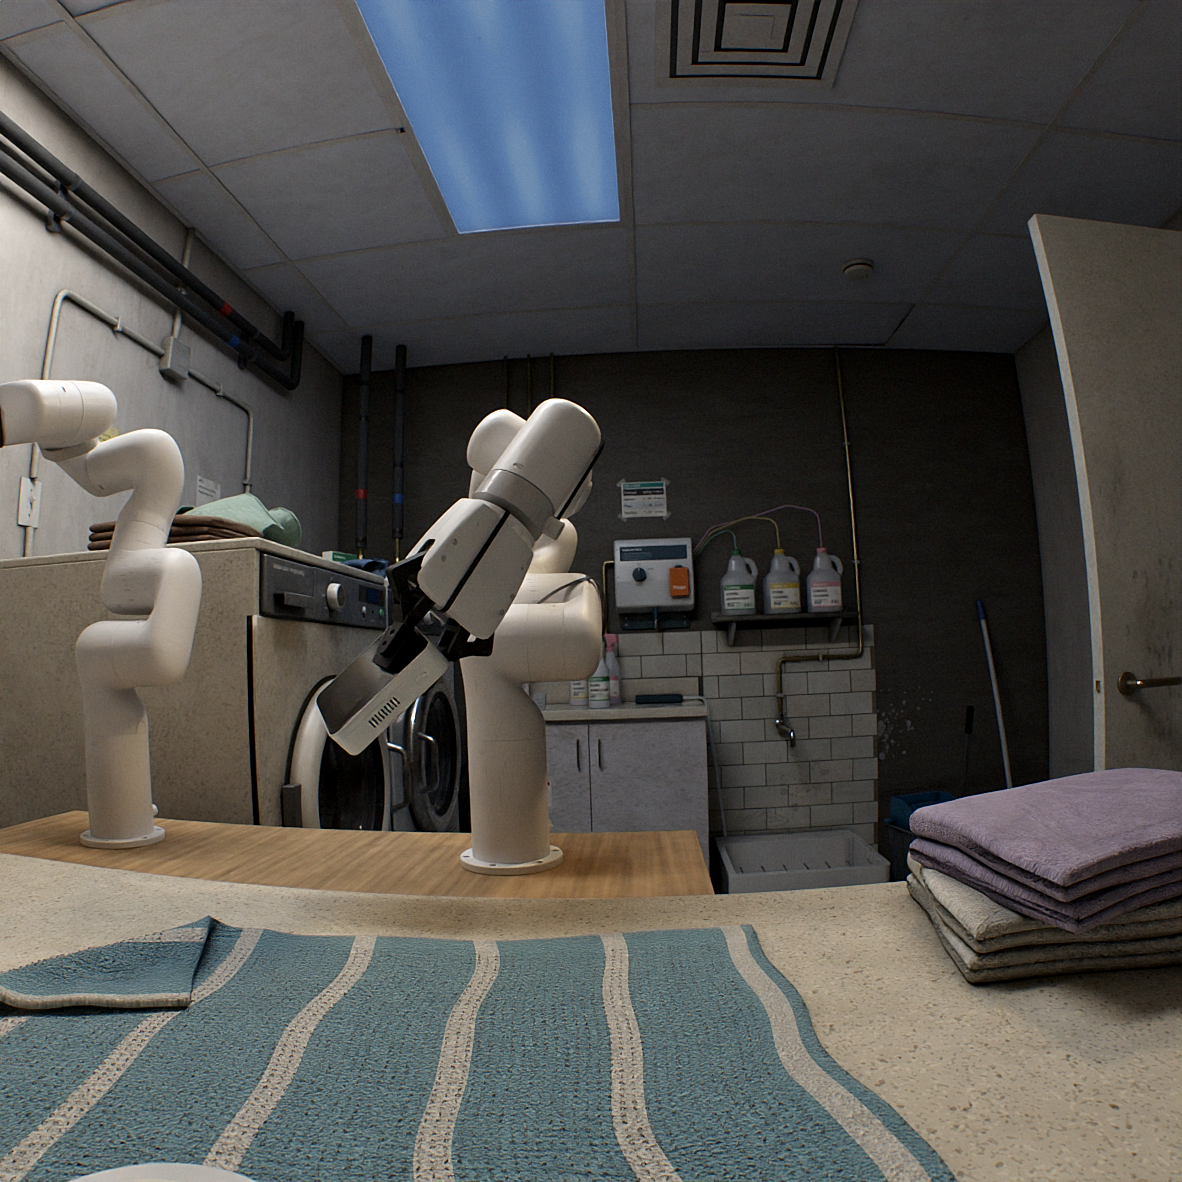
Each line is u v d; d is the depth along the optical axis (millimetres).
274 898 613
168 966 415
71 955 393
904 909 540
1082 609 2875
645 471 3389
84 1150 233
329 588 1550
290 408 2943
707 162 1986
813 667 3271
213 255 2260
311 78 1519
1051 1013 337
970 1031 335
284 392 2882
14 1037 310
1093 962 371
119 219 1652
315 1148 257
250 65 1436
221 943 481
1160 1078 258
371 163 1911
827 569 3144
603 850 935
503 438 773
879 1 1307
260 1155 247
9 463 1408
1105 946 371
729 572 3184
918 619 3260
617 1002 411
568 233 2387
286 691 1350
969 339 3204
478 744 864
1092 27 1290
